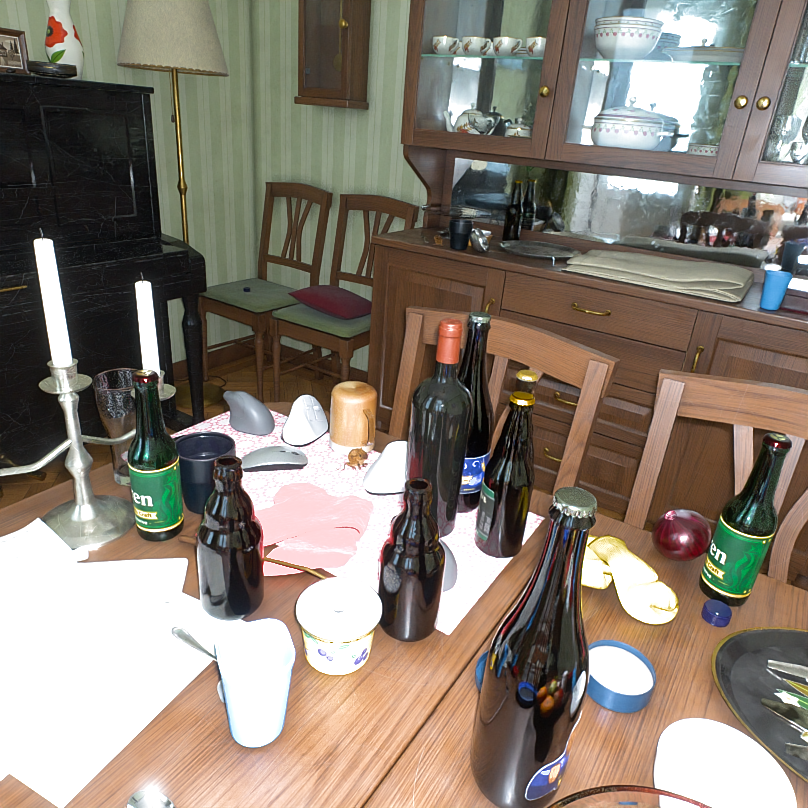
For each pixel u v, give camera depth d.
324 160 2.941
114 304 2.062
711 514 2.009
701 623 0.763
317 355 3.219
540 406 2.215
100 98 2.072
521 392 0.784
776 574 0.990
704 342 1.854
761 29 1.655
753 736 0.623
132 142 2.209
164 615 0.679
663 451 1.026
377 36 2.603
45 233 2.050
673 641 0.732
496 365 1.187
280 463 0.991
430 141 2.264
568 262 2.047
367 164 2.821
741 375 1.829
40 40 2.210
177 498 0.818
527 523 0.927
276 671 0.527
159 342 2.552
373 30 2.604
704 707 0.650
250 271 3.370
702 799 0.551
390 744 0.584
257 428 1.099
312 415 1.116
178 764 0.551
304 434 1.089
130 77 2.518
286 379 3.266
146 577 0.755
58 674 0.621
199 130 2.855
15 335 2.063
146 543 0.819
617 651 0.686
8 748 0.547
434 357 2.397
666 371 1.018
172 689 0.620
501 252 2.165
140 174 2.270
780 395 0.945
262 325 2.804
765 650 0.727
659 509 2.094
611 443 2.114
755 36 1.666
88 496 0.825
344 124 2.821
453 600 0.765
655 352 1.940
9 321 1.799
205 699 0.612
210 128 2.901
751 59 1.686
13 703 0.588
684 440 1.977
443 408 0.783
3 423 2.114
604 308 1.984
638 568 0.768
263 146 3.113
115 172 2.189
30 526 0.820
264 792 0.534
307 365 2.995
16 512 0.857
